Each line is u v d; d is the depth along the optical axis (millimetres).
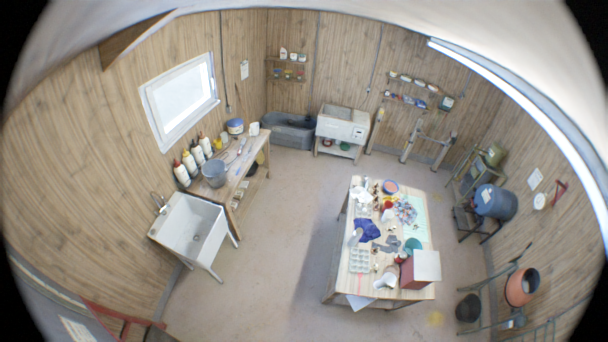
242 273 2051
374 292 1277
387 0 294
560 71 56
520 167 1847
